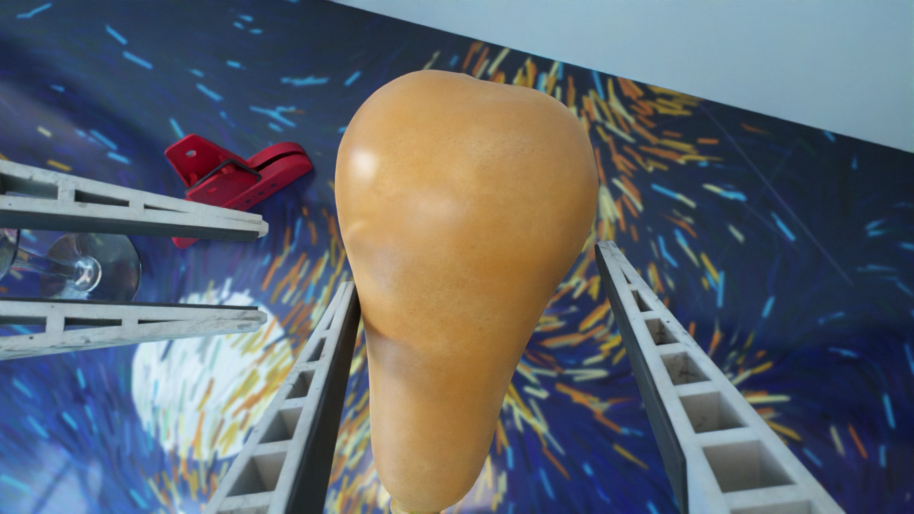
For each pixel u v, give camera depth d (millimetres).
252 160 459
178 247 472
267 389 457
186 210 166
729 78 426
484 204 159
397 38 491
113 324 159
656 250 448
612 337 441
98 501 455
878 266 432
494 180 158
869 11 327
